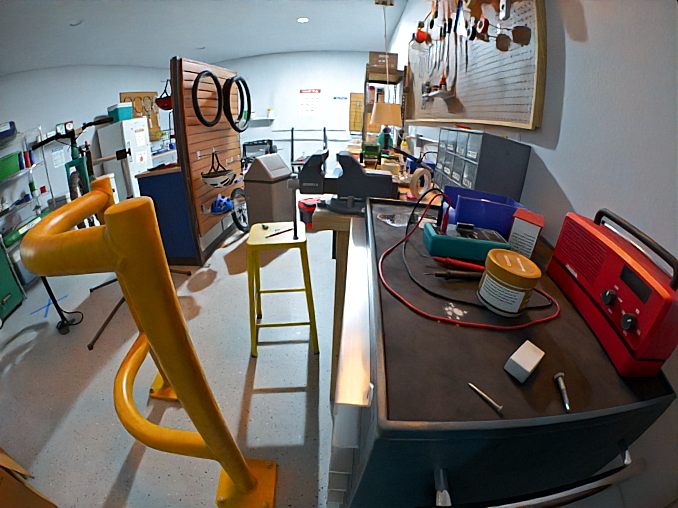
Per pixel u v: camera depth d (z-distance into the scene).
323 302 1.971
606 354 0.251
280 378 1.434
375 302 0.317
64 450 0.922
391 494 0.292
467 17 0.679
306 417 1.252
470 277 0.377
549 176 0.521
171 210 2.066
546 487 0.301
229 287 2.114
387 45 3.488
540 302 0.343
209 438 0.640
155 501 0.854
